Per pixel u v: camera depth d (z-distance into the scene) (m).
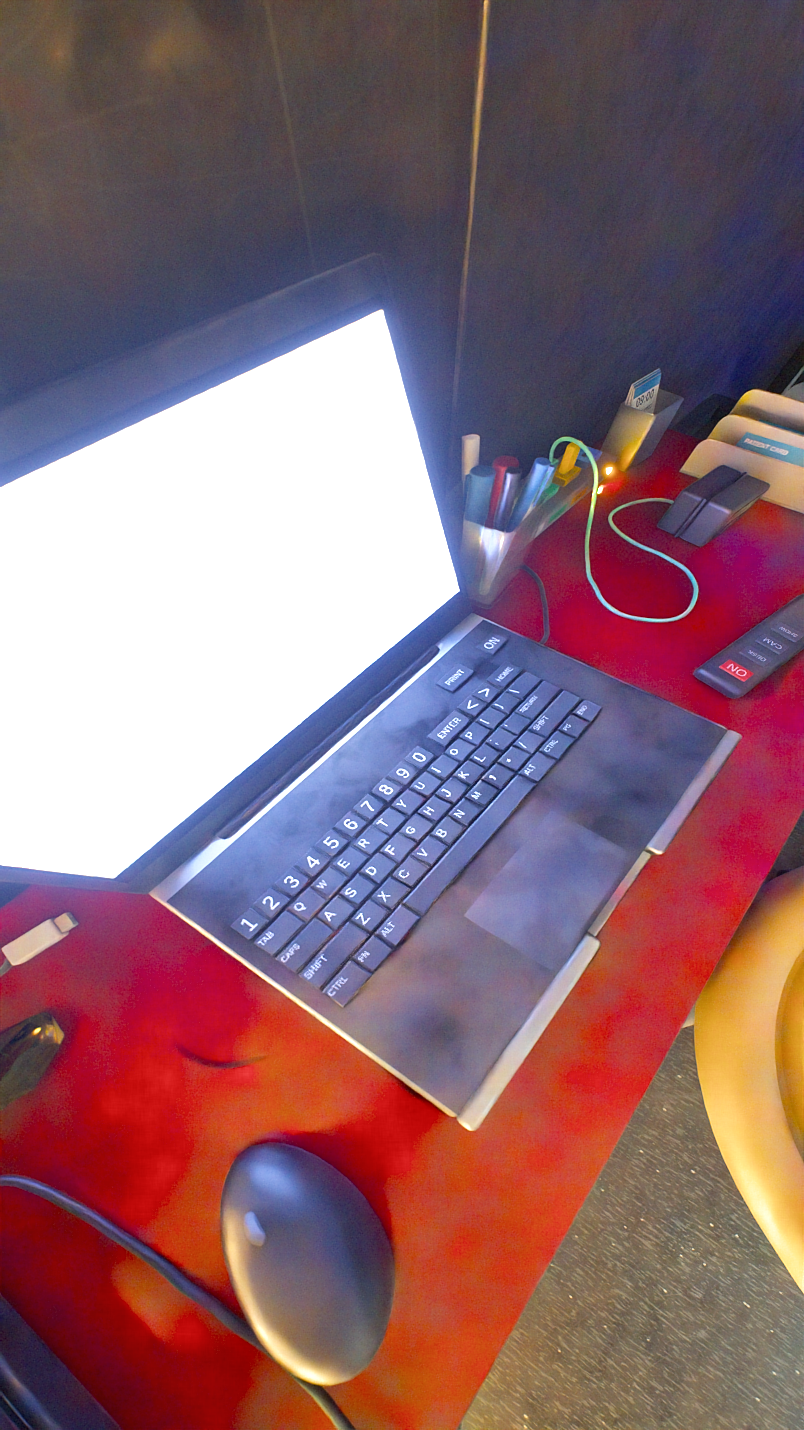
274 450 0.189
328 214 0.181
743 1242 0.729
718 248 0.476
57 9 0.108
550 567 0.436
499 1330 0.212
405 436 0.234
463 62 0.180
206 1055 0.258
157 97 0.129
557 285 0.320
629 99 0.254
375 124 0.172
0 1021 0.264
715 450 0.467
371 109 0.168
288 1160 0.229
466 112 0.194
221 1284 0.218
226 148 0.146
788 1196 0.426
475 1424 0.642
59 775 0.196
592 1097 0.252
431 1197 0.233
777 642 0.377
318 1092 0.251
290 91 0.148
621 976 0.279
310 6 0.139
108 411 0.145
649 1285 0.706
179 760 0.239
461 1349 0.209
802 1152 0.464
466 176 0.214
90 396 0.140
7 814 0.189
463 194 0.219
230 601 0.211
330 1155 0.239
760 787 0.337
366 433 0.216
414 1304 0.216
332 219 0.184
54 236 0.132
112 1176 0.235
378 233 0.201
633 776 0.316
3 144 0.115
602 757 0.322
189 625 0.203
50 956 0.280
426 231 0.218
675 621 0.408
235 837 0.294
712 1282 0.709
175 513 0.175
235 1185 0.220
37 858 0.209
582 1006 0.272
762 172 0.432
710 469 0.486
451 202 0.217
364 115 0.168
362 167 0.179
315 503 0.217
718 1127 0.473
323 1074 0.255
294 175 0.165
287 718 0.283
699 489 0.415
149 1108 0.247
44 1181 0.233
